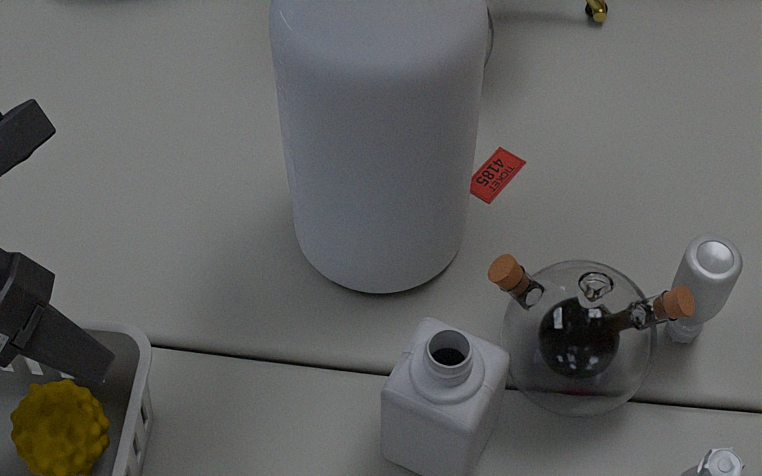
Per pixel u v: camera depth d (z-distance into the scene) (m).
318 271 0.719
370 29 0.521
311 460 0.636
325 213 0.638
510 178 0.763
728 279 0.601
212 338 0.689
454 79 0.547
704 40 0.849
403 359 0.573
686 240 0.727
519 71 0.828
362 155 0.577
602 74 0.825
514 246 0.727
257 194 0.760
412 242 0.653
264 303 0.704
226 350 0.687
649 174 0.763
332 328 0.692
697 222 0.736
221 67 0.838
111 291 0.712
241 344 0.686
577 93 0.813
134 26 0.872
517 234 0.733
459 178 0.632
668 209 0.744
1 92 0.831
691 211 0.742
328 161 0.592
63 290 0.713
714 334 0.681
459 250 0.726
